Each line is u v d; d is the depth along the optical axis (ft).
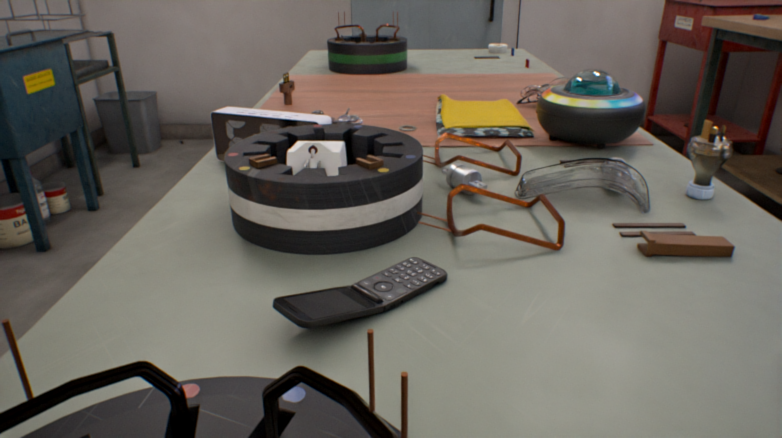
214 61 12.586
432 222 1.911
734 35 8.129
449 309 1.430
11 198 8.283
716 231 1.827
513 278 1.567
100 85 12.836
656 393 1.148
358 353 1.272
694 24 10.062
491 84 4.022
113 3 12.137
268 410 0.743
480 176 2.130
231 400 0.808
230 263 1.662
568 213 1.969
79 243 8.314
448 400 1.133
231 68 12.642
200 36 12.378
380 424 0.638
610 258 1.668
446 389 1.162
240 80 12.744
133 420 0.776
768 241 1.760
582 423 1.074
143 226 1.904
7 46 7.390
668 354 1.260
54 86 8.228
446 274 1.546
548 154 2.575
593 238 1.789
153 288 1.538
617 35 12.256
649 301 1.456
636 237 1.793
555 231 1.838
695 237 1.699
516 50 5.619
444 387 1.167
